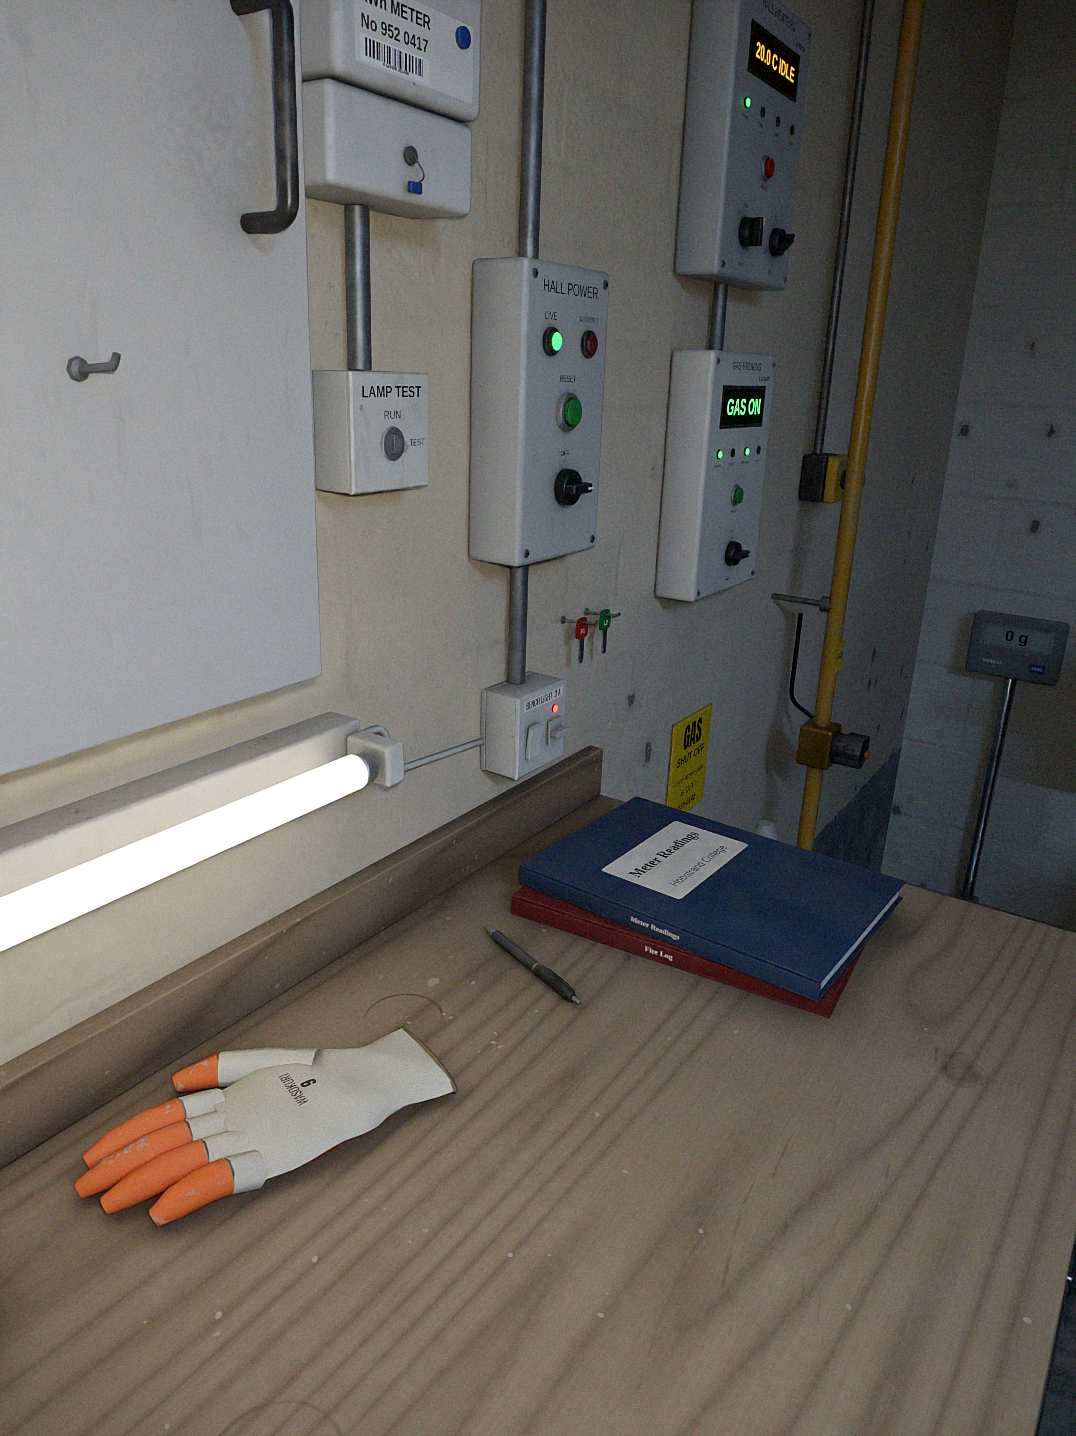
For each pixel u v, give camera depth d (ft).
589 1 2.964
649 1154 2.166
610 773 4.194
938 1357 1.723
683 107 3.548
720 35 3.404
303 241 1.792
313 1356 1.689
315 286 2.336
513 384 2.789
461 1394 1.635
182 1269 1.842
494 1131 2.216
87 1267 1.835
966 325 7.827
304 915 2.681
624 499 3.796
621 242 3.397
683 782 4.842
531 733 3.244
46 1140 2.128
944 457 8.123
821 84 4.517
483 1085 2.358
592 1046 2.510
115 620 1.639
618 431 3.650
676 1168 2.130
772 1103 2.333
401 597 2.836
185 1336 1.712
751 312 4.398
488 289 2.754
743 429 4.123
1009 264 7.633
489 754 3.312
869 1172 2.135
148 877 1.978
